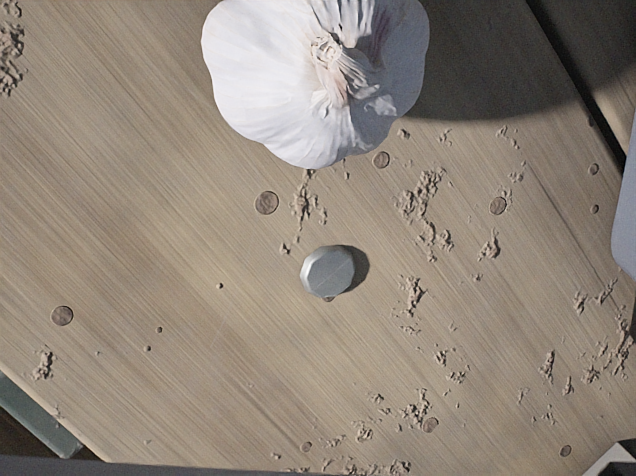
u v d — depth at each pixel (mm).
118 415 299
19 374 284
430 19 284
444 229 311
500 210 315
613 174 324
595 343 348
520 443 354
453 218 311
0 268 271
